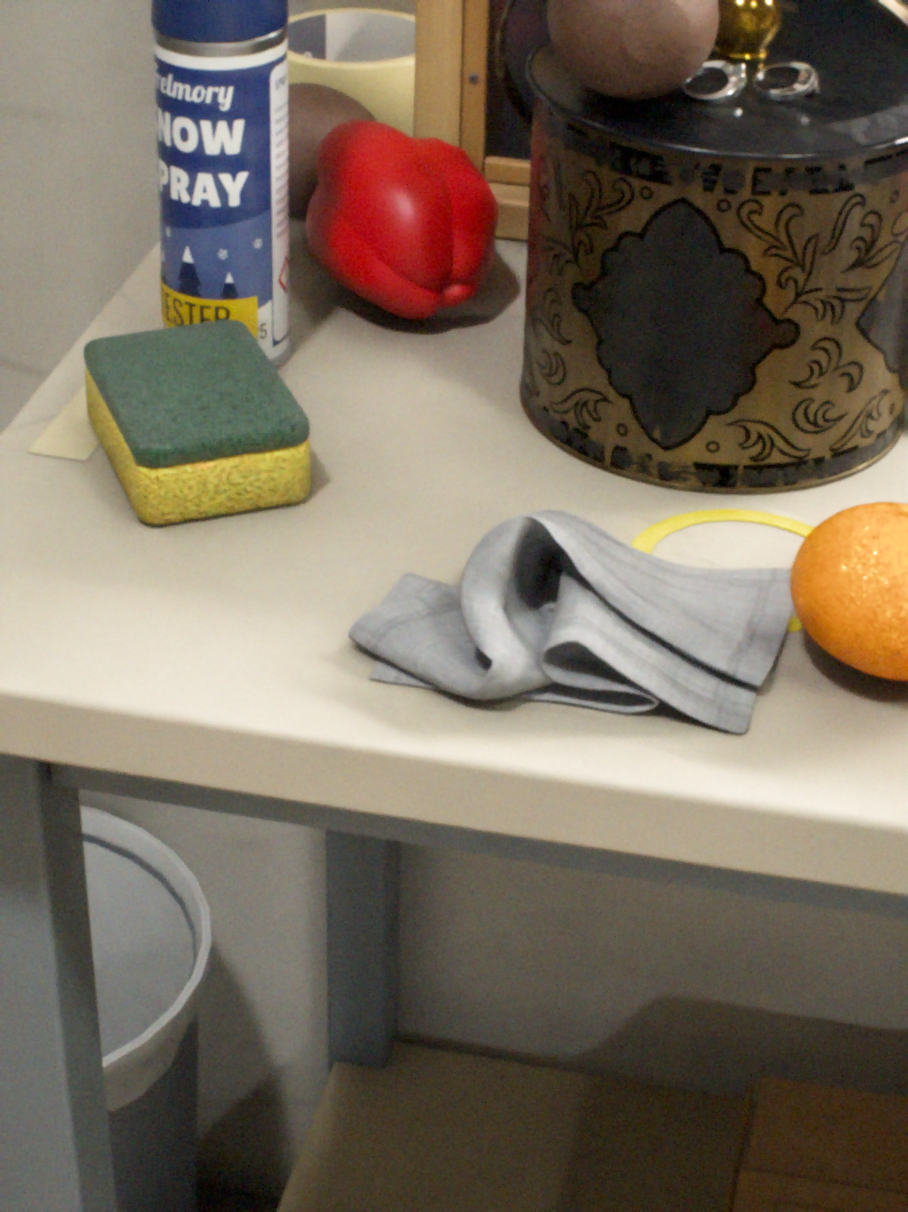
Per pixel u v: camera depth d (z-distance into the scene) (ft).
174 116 2.930
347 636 2.606
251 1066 5.610
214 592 2.676
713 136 2.661
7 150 4.464
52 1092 2.994
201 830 5.251
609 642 2.481
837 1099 4.387
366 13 3.911
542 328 2.940
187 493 2.774
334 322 3.265
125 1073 4.506
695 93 2.732
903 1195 4.176
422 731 2.459
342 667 2.555
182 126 2.930
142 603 2.654
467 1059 5.255
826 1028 5.150
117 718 2.492
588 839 2.435
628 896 5.078
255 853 5.250
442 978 5.322
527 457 2.954
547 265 2.887
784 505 2.868
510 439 2.992
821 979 5.081
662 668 2.501
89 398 2.965
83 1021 3.014
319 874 5.240
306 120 3.444
